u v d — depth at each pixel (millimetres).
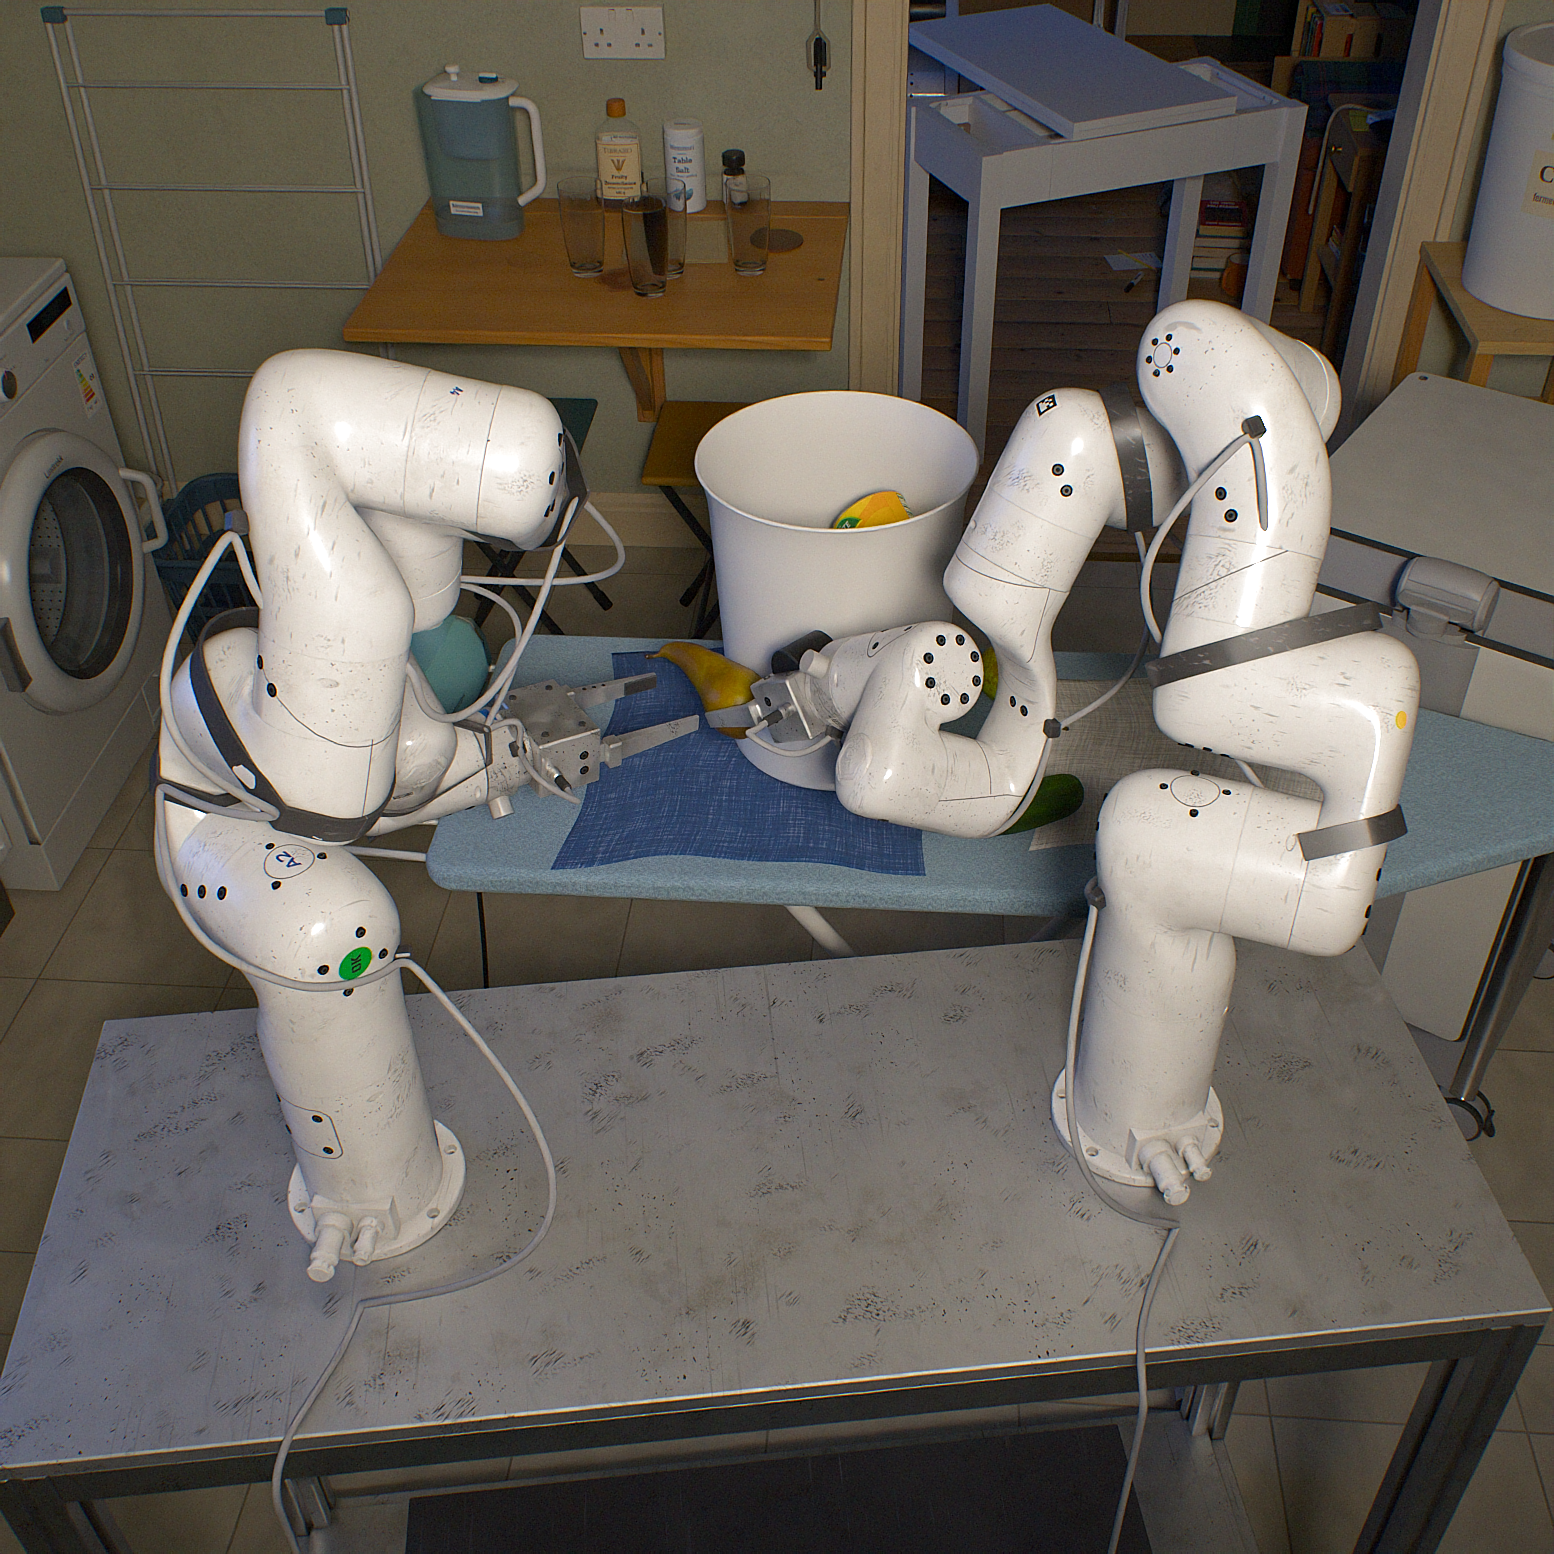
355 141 3053
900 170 3037
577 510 1073
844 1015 1310
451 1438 1066
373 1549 1750
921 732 1186
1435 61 2847
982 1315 1102
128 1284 1131
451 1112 1242
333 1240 1116
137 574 2877
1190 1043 1110
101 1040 1303
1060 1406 2024
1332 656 986
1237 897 1007
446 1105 1247
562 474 996
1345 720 979
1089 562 3500
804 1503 1677
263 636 917
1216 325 988
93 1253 1151
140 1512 1940
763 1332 1095
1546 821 1512
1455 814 1522
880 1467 1705
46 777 2682
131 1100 1256
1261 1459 1968
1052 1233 1151
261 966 976
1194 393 996
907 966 1350
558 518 1086
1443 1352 1123
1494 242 2738
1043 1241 1146
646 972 2599
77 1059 2480
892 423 1540
